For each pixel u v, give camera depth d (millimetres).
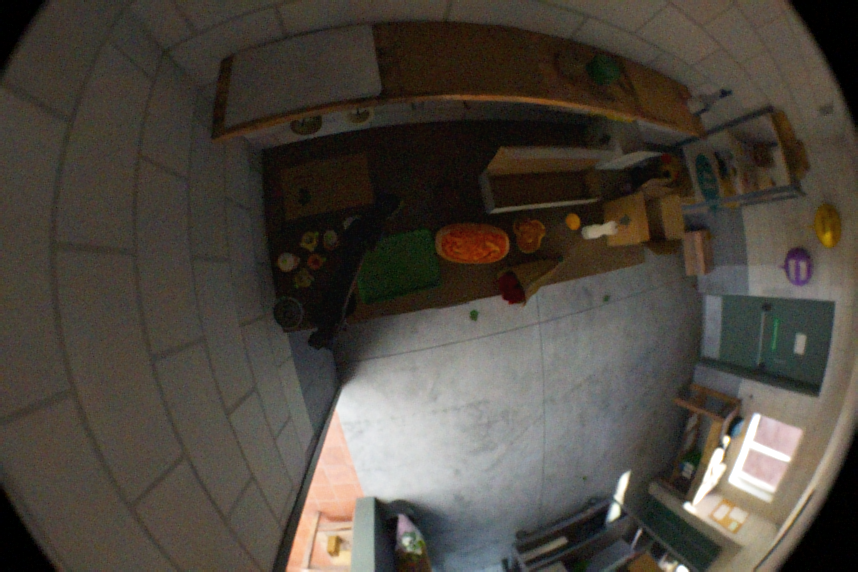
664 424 2418
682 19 319
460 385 2075
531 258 1175
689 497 1693
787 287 1070
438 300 1131
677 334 2386
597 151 933
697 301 2438
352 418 1984
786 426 1531
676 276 2364
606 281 2222
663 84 611
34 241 117
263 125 499
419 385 2039
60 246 172
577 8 439
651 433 2386
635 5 355
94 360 220
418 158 1113
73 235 199
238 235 826
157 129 394
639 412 2334
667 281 2341
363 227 735
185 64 421
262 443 691
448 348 2059
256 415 713
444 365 2058
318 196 1052
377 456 2009
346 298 727
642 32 455
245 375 718
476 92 543
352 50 497
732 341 1970
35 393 85
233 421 584
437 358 2051
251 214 948
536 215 1176
